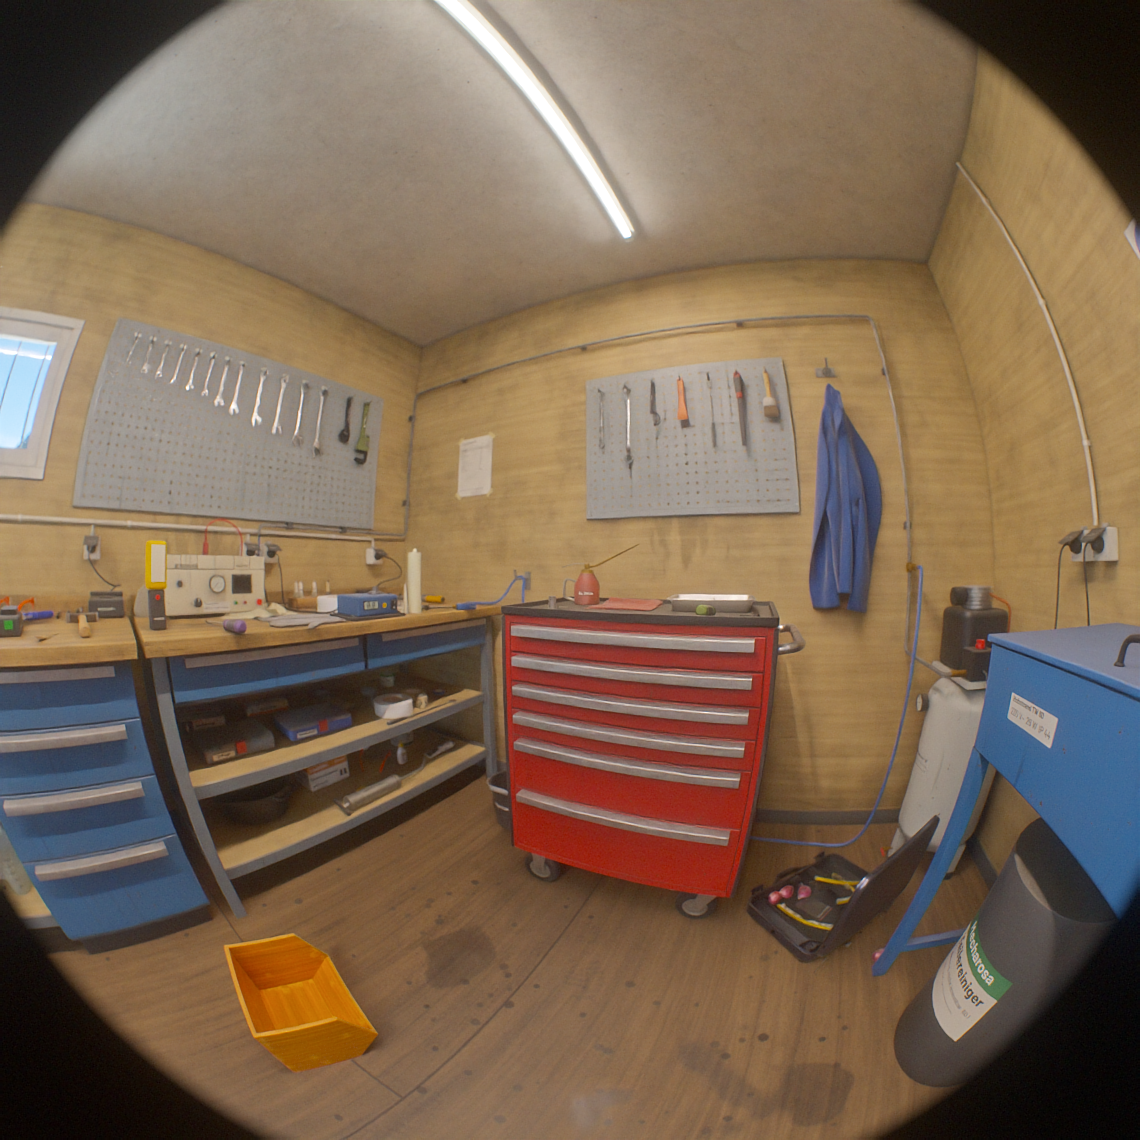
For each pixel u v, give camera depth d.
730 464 1.420
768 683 0.782
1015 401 0.682
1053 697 0.249
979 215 0.467
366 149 0.719
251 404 1.277
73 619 0.498
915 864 0.620
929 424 1.068
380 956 0.632
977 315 0.755
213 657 0.709
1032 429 0.620
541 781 1.023
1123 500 0.260
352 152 0.713
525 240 1.332
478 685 1.935
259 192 0.725
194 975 0.271
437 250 1.341
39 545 0.480
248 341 1.212
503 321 1.925
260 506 1.370
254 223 0.866
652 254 1.406
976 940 0.198
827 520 1.220
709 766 0.829
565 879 1.079
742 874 1.016
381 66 0.403
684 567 1.512
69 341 0.447
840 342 1.216
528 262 1.483
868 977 0.418
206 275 0.925
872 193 0.746
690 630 0.864
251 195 0.720
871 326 1.147
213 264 0.935
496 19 0.317
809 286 1.252
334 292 1.489
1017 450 0.728
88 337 0.526
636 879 0.888
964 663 0.752
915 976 0.336
